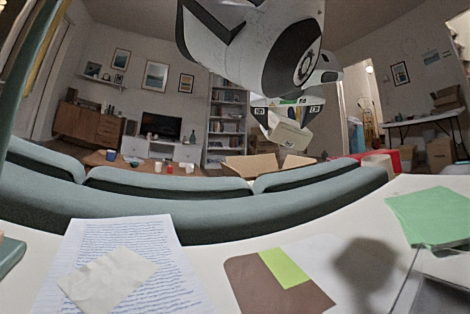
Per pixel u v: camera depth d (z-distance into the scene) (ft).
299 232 0.754
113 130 7.589
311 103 0.994
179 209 0.938
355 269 0.357
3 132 0.366
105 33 11.314
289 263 0.476
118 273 0.301
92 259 0.322
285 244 0.642
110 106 8.823
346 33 11.141
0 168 0.298
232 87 12.034
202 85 12.282
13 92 0.467
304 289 0.309
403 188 0.997
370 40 11.127
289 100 0.996
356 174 1.553
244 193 1.324
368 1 8.140
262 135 10.682
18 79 0.507
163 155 8.758
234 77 0.602
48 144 5.254
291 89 0.567
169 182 1.222
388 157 2.771
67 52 8.106
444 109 4.993
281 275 0.401
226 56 0.601
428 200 0.638
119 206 0.770
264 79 0.524
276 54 0.523
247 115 12.224
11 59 4.155
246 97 12.083
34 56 0.618
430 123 5.821
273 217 0.976
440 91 5.871
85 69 9.428
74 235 0.410
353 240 0.566
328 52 1.037
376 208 0.839
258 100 1.020
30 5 5.223
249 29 0.592
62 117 6.628
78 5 8.792
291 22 0.595
